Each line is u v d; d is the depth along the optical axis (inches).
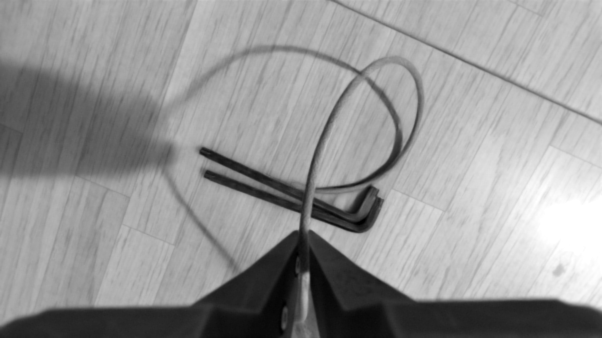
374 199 6.89
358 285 2.41
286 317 2.90
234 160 6.95
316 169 3.90
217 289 2.42
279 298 2.66
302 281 4.07
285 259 3.06
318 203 6.91
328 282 2.53
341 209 7.09
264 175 6.88
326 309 2.72
